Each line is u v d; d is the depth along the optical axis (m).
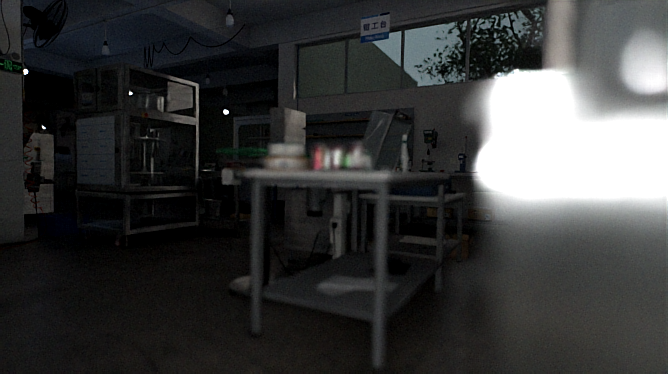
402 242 3.113
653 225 0.288
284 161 1.656
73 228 4.377
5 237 3.756
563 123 0.314
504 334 0.341
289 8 6.280
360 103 6.076
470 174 4.629
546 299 0.324
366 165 1.552
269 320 1.911
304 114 3.185
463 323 1.916
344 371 1.428
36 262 3.016
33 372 1.383
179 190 4.149
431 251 2.762
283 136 2.939
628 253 0.296
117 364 1.451
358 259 2.458
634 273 0.295
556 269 0.320
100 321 1.860
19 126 3.827
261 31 6.922
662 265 0.287
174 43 8.028
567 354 0.318
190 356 1.524
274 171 1.617
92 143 3.773
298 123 3.107
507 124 0.334
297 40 6.599
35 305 2.063
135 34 7.602
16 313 1.944
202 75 10.531
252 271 1.718
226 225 5.318
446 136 5.450
